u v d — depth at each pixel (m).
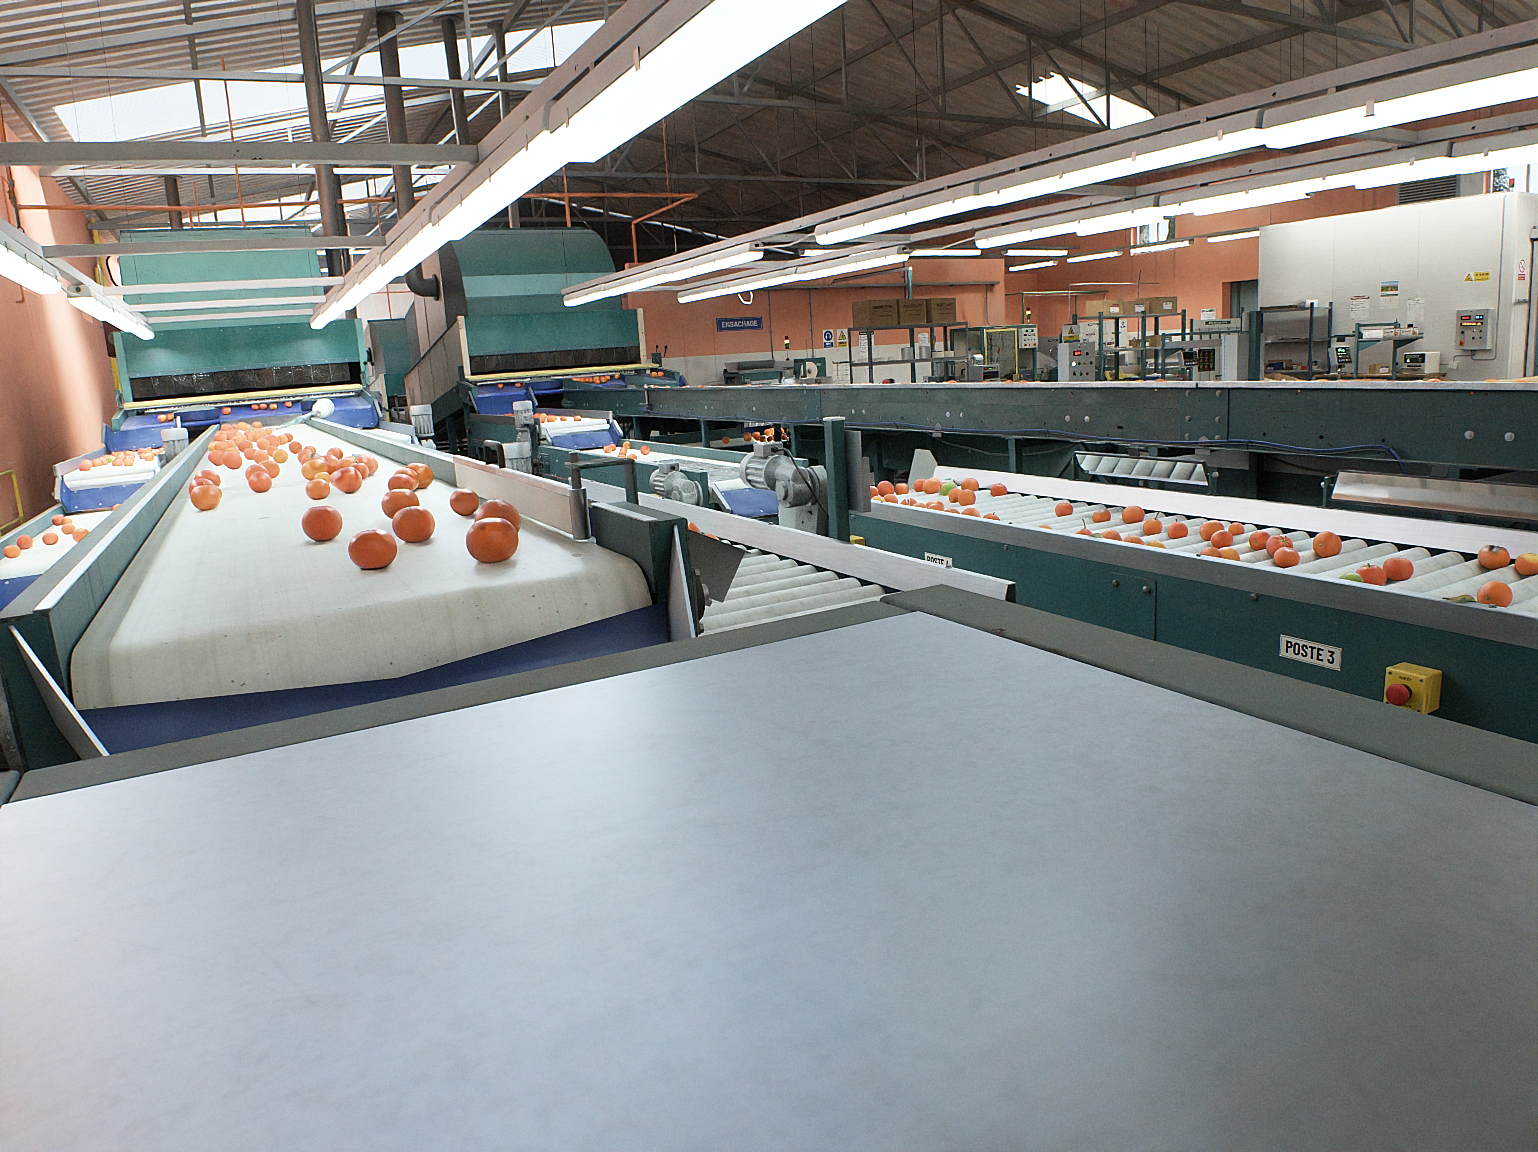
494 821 0.321
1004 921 0.246
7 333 8.708
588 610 1.143
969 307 17.205
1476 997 0.201
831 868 0.278
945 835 0.293
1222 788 0.309
